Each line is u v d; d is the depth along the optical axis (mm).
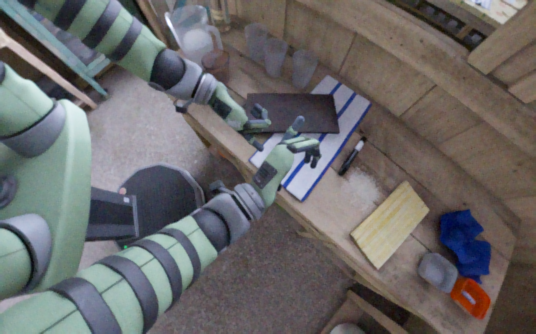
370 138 562
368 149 551
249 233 1263
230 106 371
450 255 451
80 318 95
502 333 621
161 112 1565
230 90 615
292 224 1127
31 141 388
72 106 490
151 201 1063
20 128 367
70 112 468
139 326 126
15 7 832
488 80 322
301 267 1194
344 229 479
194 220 263
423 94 476
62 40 1108
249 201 286
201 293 1136
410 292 424
